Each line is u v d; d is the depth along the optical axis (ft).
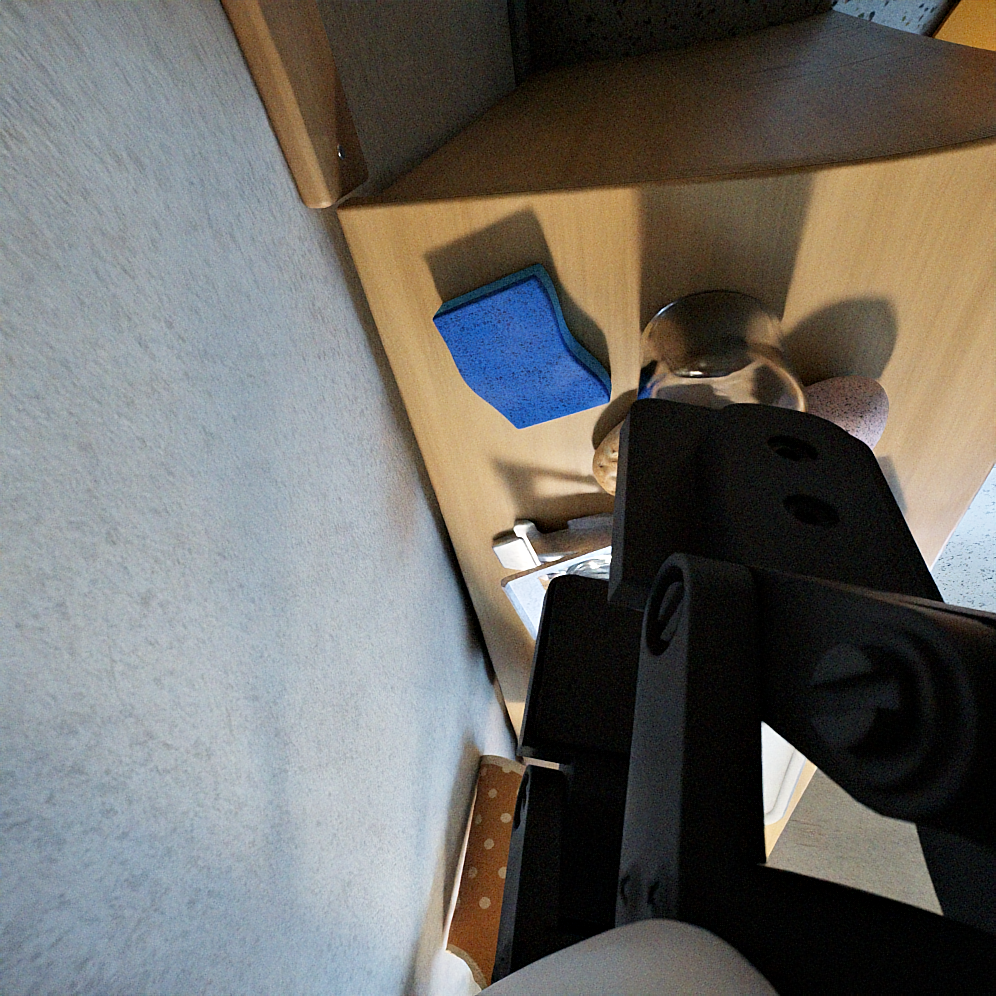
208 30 0.898
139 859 0.790
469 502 1.682
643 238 1.088
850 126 1.247
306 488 1.127
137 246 0.757
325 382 1.189
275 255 1.030
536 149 1.471
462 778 2.181
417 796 1.743
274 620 1.043
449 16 1.903
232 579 0.935
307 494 1.131
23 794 0.644
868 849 5.896
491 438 1.491
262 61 0.951
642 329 1.218
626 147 1.372
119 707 0.744
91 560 0.701
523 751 0.324
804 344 1.197
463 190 1.116
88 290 0.692
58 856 0.689
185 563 0.840
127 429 0.744
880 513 0.212
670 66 2.410
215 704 0.908
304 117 1.011
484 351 1.207
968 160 0.951
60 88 0.684
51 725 0.663
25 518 0.627
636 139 1.429
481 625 2.173
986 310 1.104
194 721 0.867
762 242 1.066
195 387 0.852
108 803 0.738
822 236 1.046
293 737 1.113
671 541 0.218
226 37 0.930
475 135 1.726
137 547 0.762
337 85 1.118
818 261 1.077
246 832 0.991
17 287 0.620
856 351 1.193
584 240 1.105
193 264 0.847
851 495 0.218
